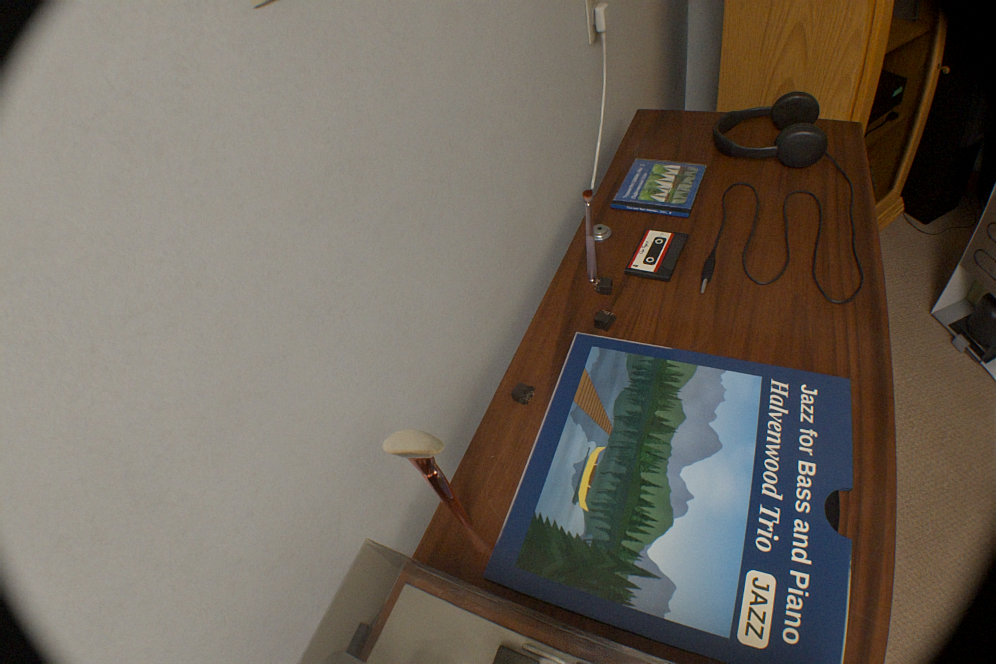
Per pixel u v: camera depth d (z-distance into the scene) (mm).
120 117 209
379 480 469
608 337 606
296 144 308
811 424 474
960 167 1389
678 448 491
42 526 205
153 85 219
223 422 298
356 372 407
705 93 1863
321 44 307
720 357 551
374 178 381
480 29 473
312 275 343
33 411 197
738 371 534
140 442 250
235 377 301
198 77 239
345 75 332
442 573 465
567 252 740
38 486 202
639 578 418
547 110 665
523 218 661
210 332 279
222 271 279
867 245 622
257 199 290
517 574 443
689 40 1739
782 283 612
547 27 613
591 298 665
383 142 382
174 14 219
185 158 244
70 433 215
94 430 226
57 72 178
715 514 440
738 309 600
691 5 1643
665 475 476
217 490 302
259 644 356
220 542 310
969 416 1088
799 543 404
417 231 447
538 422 554
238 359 300
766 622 371
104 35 192
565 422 539
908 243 1508
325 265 353
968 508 950
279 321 325
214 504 301
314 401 369
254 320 306
